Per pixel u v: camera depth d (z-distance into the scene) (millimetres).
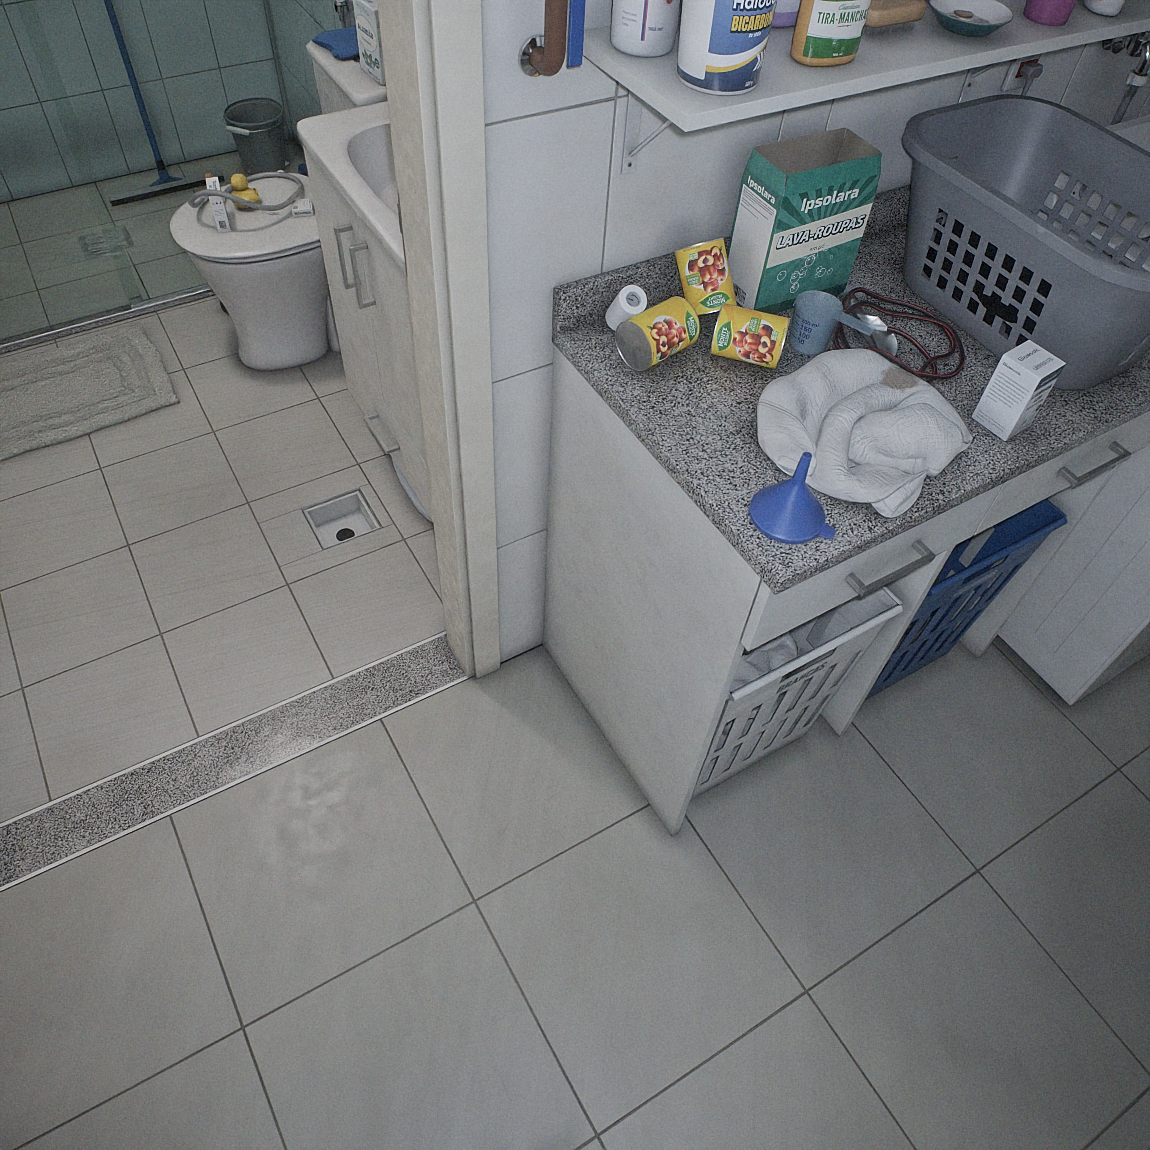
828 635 1761
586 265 1330
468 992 1597
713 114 949
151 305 2757
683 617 1375
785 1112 1505
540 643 2063
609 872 1748
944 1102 1525
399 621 2087
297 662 2002
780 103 986
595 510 1513
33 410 2441
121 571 2130
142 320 2724
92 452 2368
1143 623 1761
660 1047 1558
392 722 1923
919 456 1190
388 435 2162
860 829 1831
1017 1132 1501
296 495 2312
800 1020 1598
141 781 1806
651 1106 1500
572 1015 1583
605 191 1251
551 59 1011
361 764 1859
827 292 1458
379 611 2102
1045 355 1217
